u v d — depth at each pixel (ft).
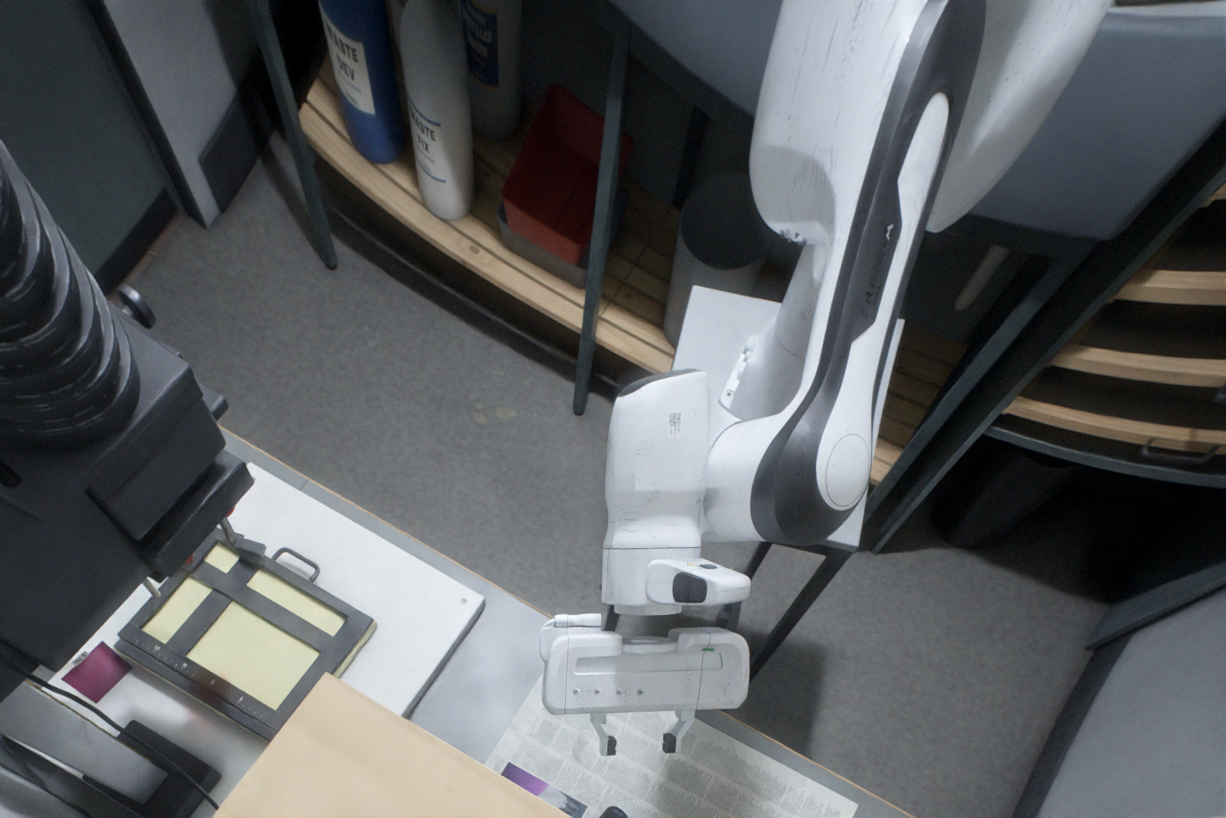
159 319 7.603
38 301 1.643
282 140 8.233
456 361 7.723
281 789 1.699
